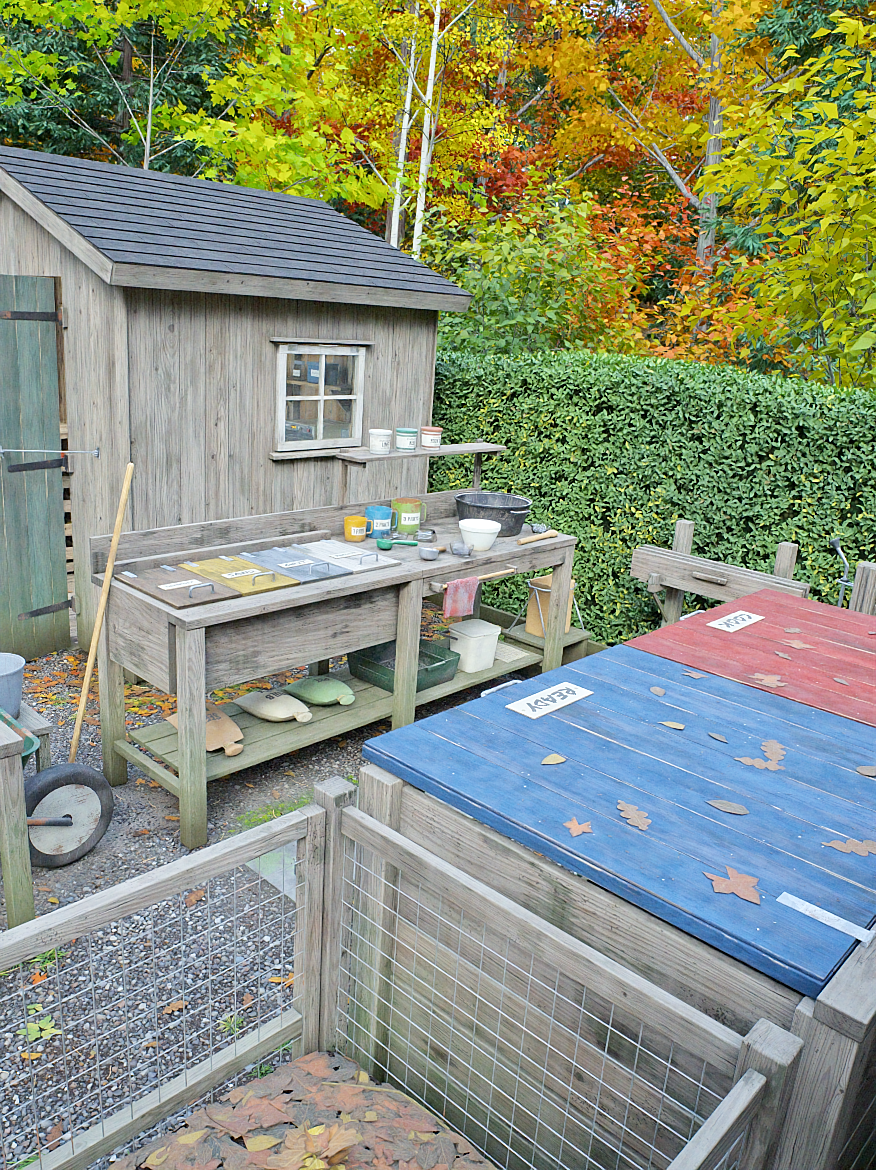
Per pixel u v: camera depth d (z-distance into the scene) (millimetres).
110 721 3451
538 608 4902
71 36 19457
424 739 1903
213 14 16948
